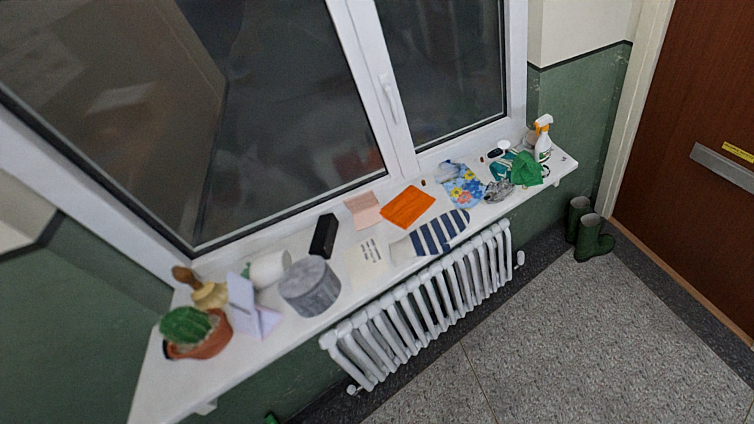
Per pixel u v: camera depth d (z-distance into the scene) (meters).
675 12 1.216
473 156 1.206
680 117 1.357
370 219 0.940
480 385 1.302
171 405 0.587
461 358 1.380
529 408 1.244
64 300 0.575
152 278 0.714
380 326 0.994
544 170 1.147
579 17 1.143
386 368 1.216
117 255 0.651
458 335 1.455
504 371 1.343
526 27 1.104
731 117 1.176
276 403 1.070
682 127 1.366
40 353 0.589
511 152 1.196
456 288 1.195
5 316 0.534
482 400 1.262
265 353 0.658
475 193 1.040
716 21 1.105
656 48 1.299
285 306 0.737
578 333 1.471
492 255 1.258
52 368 0.612
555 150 1.246
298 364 1.050
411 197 1.021
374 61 0.794
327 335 0.920
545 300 1.595
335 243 0.879
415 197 1.022
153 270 0.714
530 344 1.430
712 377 1.338
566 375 1.335
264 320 0.709
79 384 0.655
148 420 0.569
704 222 1.442
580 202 1.776
